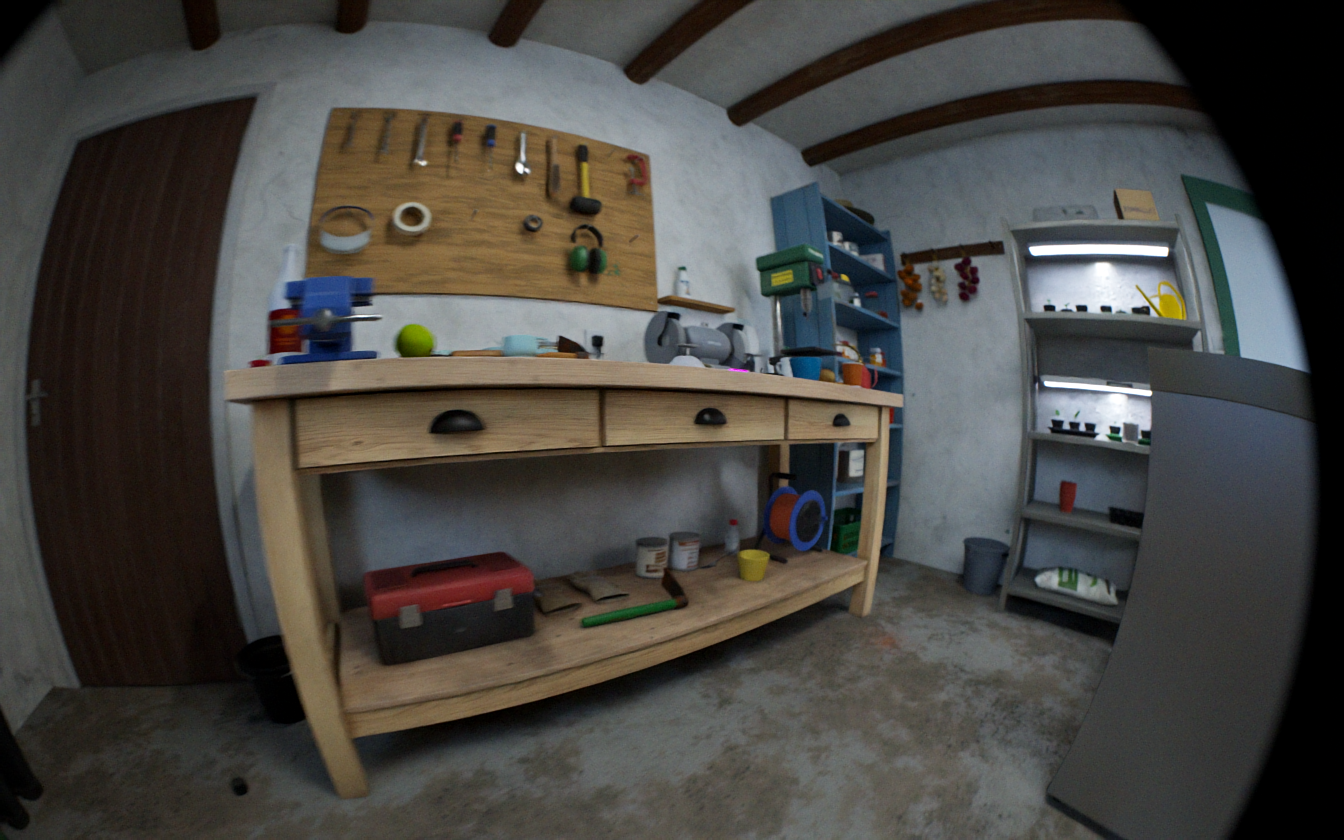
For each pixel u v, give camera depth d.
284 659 1.120
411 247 1.212
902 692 1.069
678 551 1.580
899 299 2.054
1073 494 1.160
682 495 1.843
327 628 1.141
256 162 0.918
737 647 1.486
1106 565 1.121
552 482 1.571
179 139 0.740
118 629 0.905
